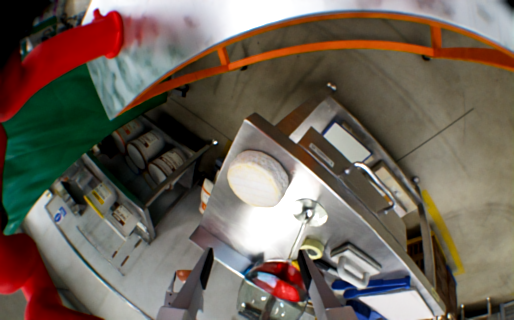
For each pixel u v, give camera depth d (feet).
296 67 2.594
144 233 4.352
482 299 4.424
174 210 5.152
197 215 5.496
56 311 0.392
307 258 0.404
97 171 2.848
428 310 1.446
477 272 3.773
